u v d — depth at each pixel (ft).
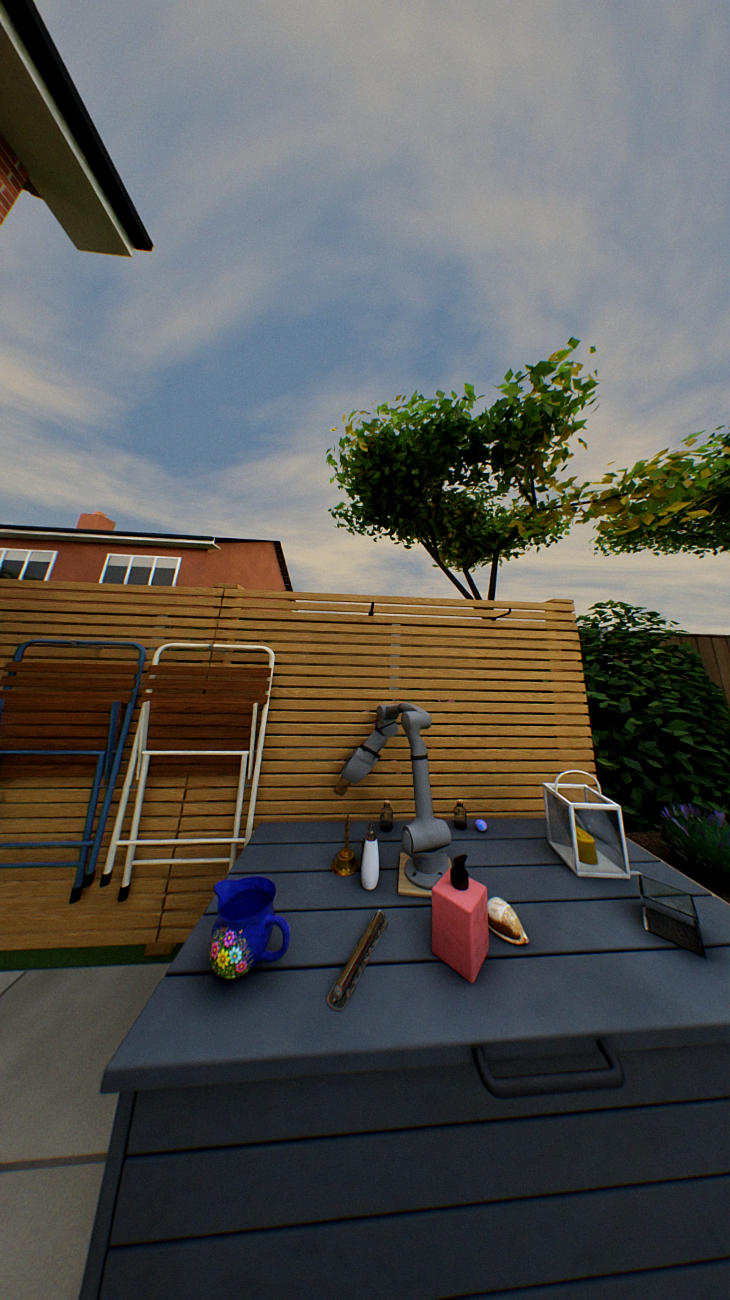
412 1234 1.122
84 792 3.071
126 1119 1.135
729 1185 1.233
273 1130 1.160
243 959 1.418
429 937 1.696
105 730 3.043
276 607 3.734
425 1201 1.147
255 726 3.144
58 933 2.788
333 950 1.605
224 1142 1.141
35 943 2.748
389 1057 1.194
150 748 3.071
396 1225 1.124
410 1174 1.162
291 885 2.066
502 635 3.898
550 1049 1.244
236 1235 1.090
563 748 3.803
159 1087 1.117
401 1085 1.224
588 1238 1.159
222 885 1.676
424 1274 1.099
